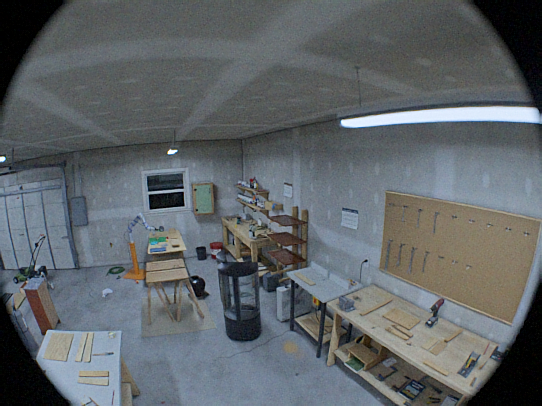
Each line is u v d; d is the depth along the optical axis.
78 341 1.516
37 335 2.080
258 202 5.093
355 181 2.781
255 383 2.213
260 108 2.318
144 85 1.258
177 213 5.693
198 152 5.713
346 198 2.950
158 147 5.315
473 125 1.395
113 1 0.417
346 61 1.054
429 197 1.890
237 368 2.453
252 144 5.509
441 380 1.042
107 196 4.948
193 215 5.856
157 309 3.601
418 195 2.009
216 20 0.668
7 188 3.563
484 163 1.356
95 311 3.207
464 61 0.738
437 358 1.250
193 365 2.444
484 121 1.292
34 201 4.023
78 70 0.786
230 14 0.638
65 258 4.522
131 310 3.458
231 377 2.297
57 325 2.519
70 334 1.555
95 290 3.882
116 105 1.575
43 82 0.740
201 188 5.563
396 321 1.817
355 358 2.185
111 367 1.348
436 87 1.217
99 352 1.475
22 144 2.023
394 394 1.573
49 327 2.226
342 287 2.632
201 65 1.088
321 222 3.457
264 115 2.733
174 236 4.885
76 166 4.523
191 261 5.703
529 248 0.965
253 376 2.326
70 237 4.512
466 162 1.514
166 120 2.585
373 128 2.431
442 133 1.691
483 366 0.942
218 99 1.856
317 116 2.806
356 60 1.026
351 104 2.057
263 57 1.043
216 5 0.573
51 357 1.156
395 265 2.263
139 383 1.972
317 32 0.774
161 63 0.980
